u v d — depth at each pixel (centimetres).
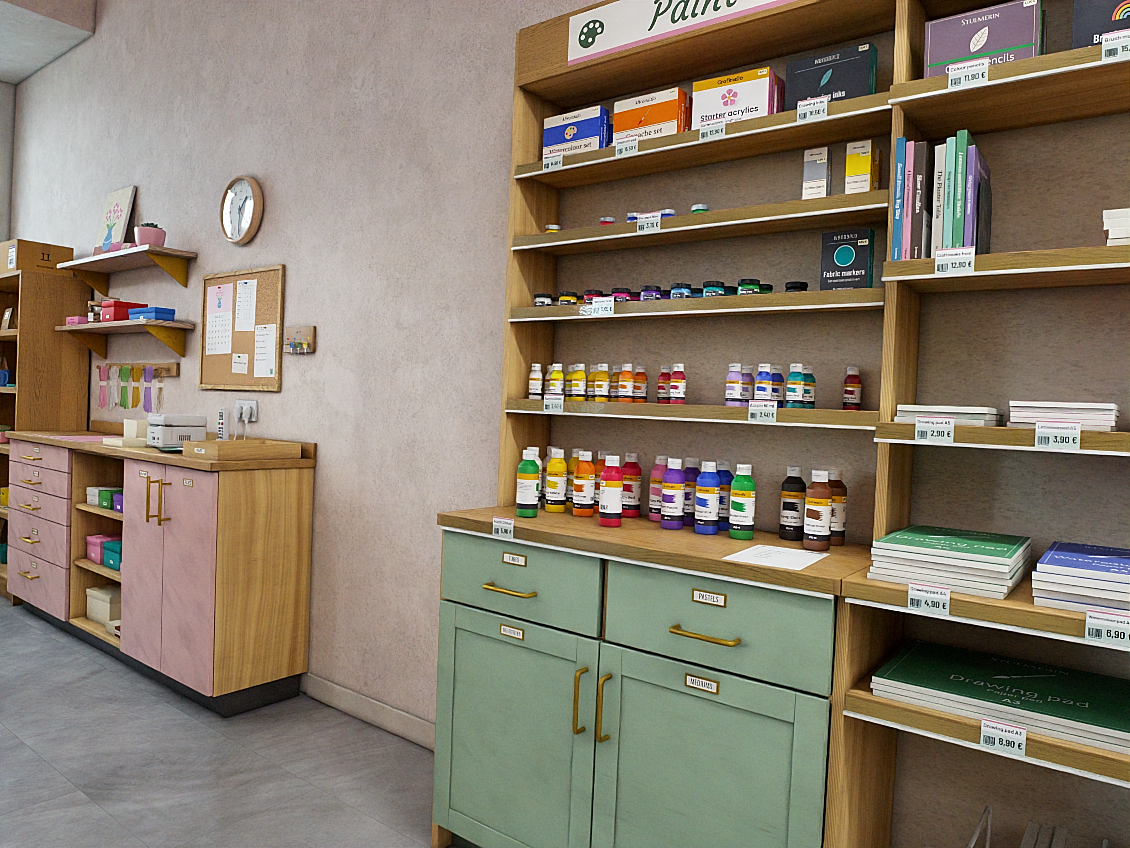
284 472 283.1
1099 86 131.0
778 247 182.5
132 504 298.7
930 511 161.8
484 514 192.7
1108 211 122.4
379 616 269.8
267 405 313.0
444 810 189.8
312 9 297.8
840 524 165.7
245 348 321.3
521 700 175.6
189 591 271.2
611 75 196.9
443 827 190.0
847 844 139.7
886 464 149.0
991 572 121.8
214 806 210.8
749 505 169.4
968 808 156.5
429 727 252.4
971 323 157.3
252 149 322.2
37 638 343.8
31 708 268.4
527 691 174.6
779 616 139.1
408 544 260.9
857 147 158.1
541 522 183.4
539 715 172.4
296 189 302.4
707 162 192.0
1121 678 135.5
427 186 257.0
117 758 235.3
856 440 171.2
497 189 237.9
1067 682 132.6
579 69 193.7
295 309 301.9
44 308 398.2
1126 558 124.6
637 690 157.0
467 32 246.5
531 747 173.7
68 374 408.7
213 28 343.4
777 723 139.1
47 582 351.4
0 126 492.4
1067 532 146.8
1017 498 152.0
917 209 140.2
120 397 395.5
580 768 165.0
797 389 164.9
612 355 210.7
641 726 156.4
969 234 134.9
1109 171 143.0
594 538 163.9
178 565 276.1
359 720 273.1
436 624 252.5
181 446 313.2
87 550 342.5
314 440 293.5
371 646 272.3
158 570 285.3
